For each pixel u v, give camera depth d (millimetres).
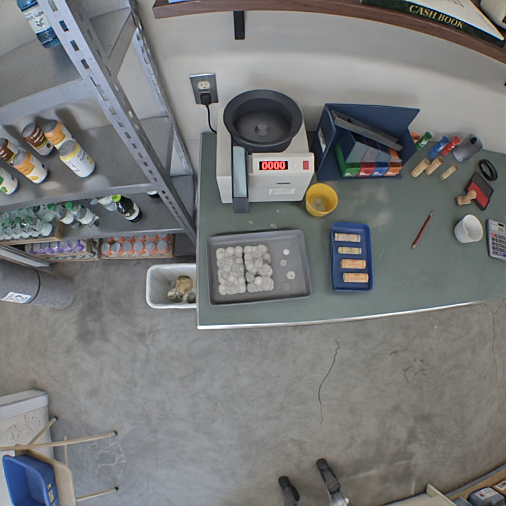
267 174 632
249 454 1262
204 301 723
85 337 1414
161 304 1164
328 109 628
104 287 1490
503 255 740
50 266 1521
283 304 721
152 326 1438
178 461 1245
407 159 757
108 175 713
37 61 363
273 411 1325
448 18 256
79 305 1461
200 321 710
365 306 718
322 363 1388
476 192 798
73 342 1405
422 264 747
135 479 1203
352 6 268
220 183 665
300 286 729
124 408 1317
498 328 1406
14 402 1028
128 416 1306
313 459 1249
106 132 754
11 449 758
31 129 631
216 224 777
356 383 1357
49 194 702
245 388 1358
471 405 1285
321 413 1318
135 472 1215
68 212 970
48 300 1256
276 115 669
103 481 1185
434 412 1291
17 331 1408
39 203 727
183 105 735
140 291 1486
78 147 618
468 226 764
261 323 709
